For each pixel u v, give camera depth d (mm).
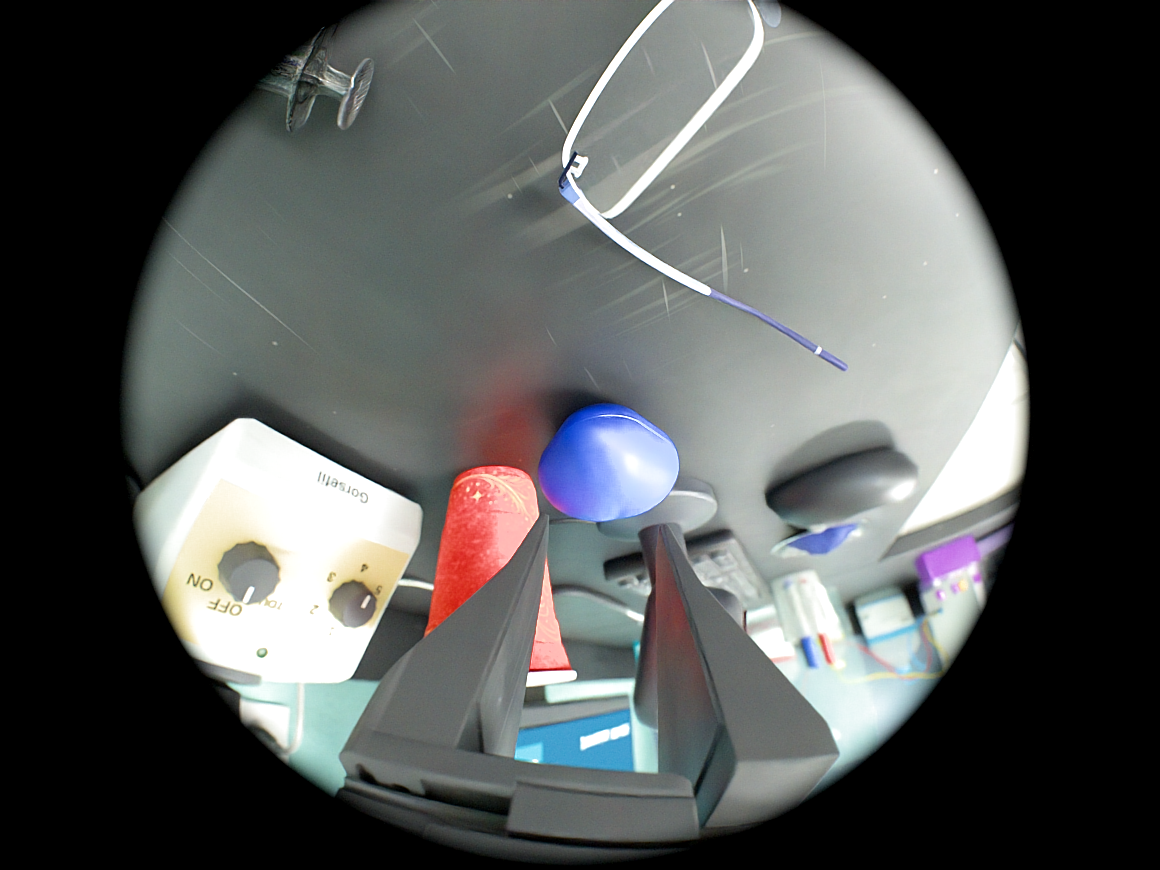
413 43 78
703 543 360
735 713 67
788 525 373
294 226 109
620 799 54
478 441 208
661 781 55
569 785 55
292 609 174
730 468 261
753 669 77
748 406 206
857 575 676
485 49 82
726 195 116
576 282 137
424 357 157
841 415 223
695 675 82
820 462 270
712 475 267
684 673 89
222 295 123
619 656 1075
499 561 188
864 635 1020
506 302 140
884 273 143
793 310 155
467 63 84
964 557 590
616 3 76
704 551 358
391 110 89
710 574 406
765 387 194
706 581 429
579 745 462
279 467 168
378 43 77
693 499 262
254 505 158
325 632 188
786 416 217
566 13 77
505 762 58
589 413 169
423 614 528
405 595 445
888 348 179
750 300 150
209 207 99
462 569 186
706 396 196
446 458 218
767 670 77
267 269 118
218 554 146
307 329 140
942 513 616
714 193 115
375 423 187
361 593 190
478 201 111
